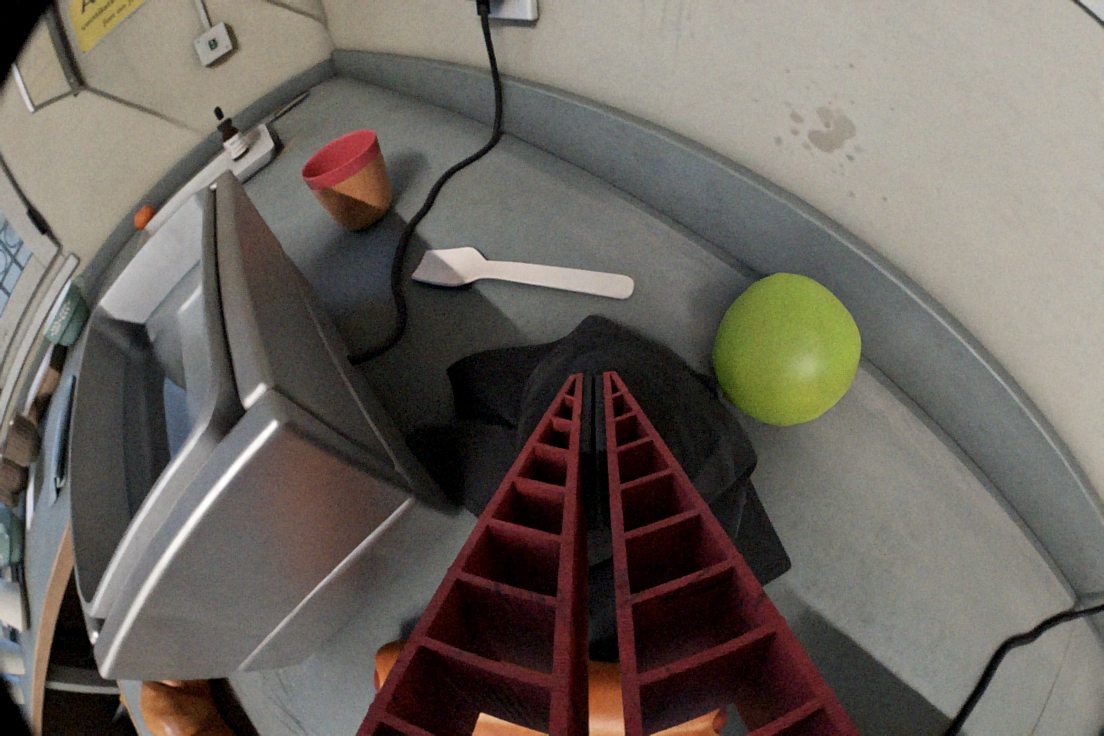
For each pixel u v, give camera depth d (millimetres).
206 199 94
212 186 108
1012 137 81
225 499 51
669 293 229
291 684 115
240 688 104
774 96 158
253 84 403
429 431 165
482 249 245
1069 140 58
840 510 171
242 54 334
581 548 57
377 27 342
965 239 130
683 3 145
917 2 72
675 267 239
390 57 356
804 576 156
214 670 61
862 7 91
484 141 316
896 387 204
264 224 146
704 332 217
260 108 448
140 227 315
